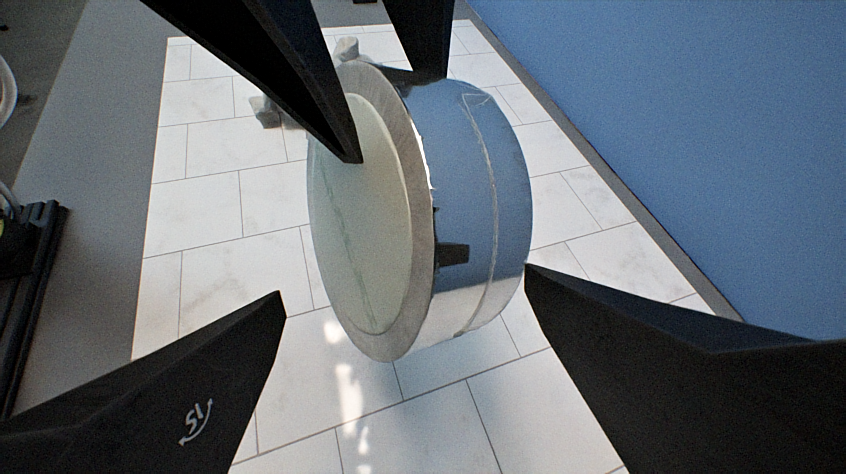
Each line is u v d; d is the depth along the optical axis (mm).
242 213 416
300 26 84
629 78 469
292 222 415
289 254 390
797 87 313
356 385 319
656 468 59
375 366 330
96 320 330
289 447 287
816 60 298
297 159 476
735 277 399
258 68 104
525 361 347
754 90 343
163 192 422
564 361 83
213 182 438
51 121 472
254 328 83
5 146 1337
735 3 342
